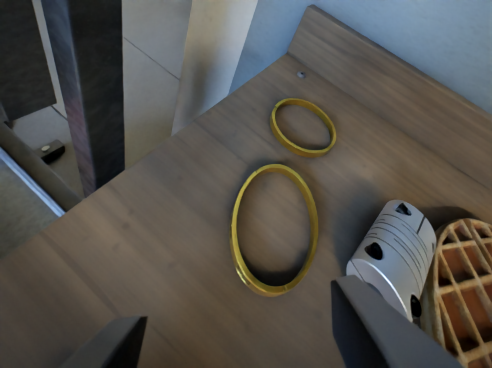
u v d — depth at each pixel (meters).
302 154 0.198
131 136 0.908
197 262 0.123
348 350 0.054
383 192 0.206
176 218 0.133
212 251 0.128
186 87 0.475
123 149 0.333
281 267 0.135
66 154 0.783
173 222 0.131
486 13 0.227
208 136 0.179
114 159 0.328
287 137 0.209
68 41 0.196
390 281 0.120
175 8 1.687
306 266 0.135
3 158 0.510
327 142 0.224
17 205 0.467
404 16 0.258
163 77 1.183
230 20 0.363
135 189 0.135
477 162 0.263
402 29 0.264
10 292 0.093
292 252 0.143
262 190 0.164
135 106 1.007
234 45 0.378
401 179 0.227
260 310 0.119
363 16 0.276
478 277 0.164
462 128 0.256
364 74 0.281
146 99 1.053
